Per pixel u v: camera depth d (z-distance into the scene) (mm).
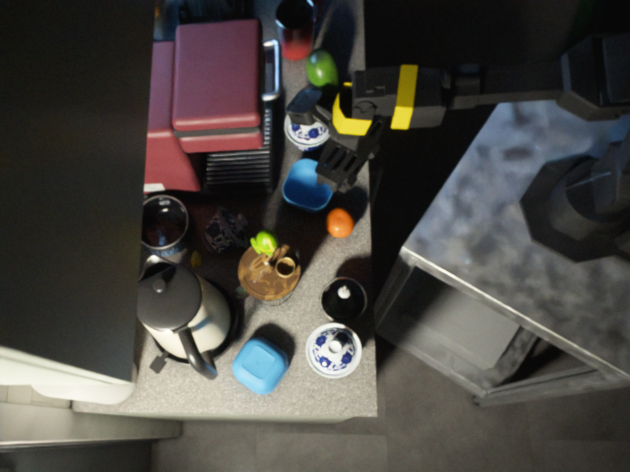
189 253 1087
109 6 468
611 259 972
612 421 1722
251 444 1872
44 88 351
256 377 964
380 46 2150
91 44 428
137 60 541
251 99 823
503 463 1740
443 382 1824
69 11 390
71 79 391
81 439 1089
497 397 1552
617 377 956
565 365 1780
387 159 2037
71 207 387
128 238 507
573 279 974
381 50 2145
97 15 441
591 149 1022
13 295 311
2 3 305
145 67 567
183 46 863
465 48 2092
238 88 831
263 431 1876
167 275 845
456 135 2017
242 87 830
